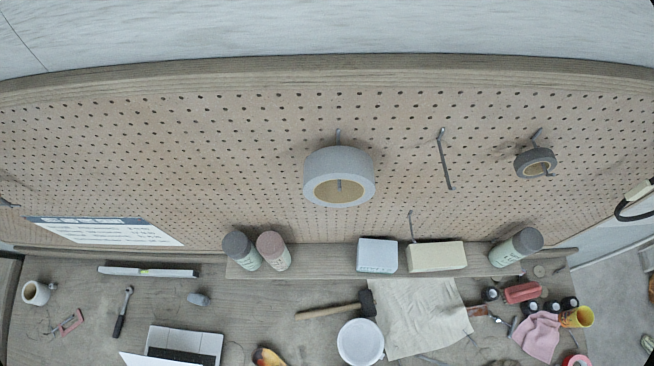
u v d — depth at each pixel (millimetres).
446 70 354
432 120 443
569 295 1204
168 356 1142
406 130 464
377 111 426
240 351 1160
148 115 432
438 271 951
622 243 1204
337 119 444
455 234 923
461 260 905
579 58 365
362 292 1200
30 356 1130
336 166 436
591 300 1974
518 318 1177
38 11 301
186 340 1170
